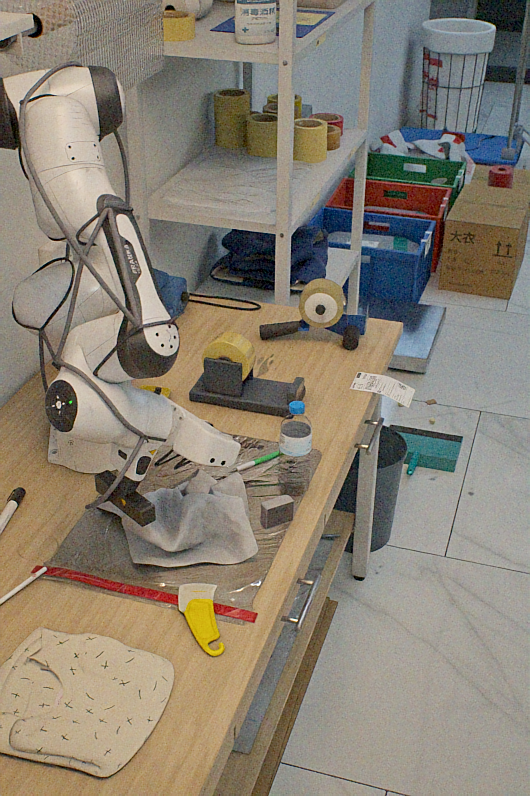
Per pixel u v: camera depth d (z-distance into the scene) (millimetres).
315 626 2571
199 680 1441
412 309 3978
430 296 4266
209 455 1500
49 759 1309
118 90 1533
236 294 3058
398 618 2623
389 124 5885
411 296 4084
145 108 2556
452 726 2325
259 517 1760
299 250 3066
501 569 2790
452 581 2747
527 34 5506
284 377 2174
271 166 2777
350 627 2594
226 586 1609
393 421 3431
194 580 1621
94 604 1572
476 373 3714
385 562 2811
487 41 5839
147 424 1463
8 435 1973
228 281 3101
